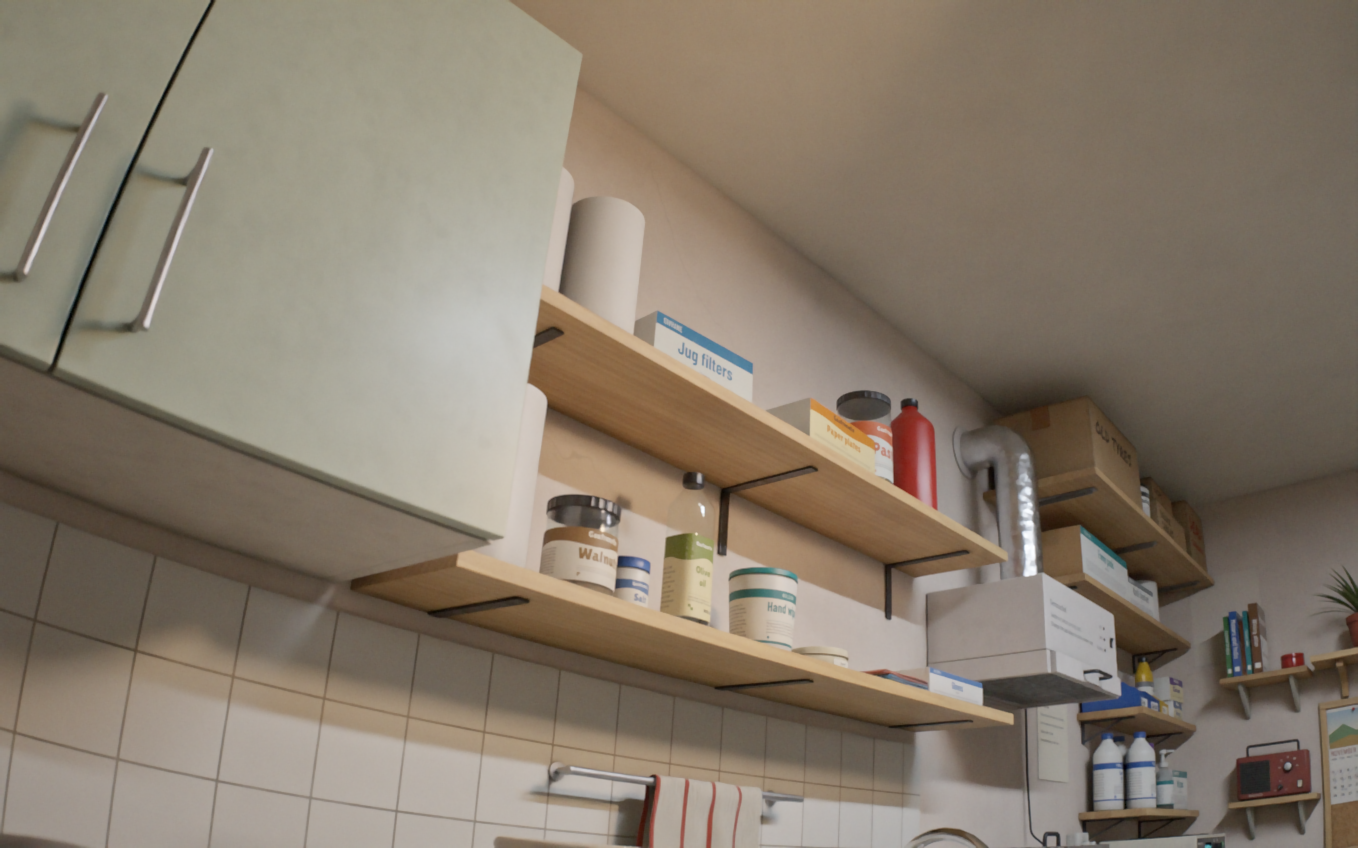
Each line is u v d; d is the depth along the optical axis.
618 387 1.252
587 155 1.513
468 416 0.817
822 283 1.974
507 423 0.848
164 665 0.844
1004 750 2.127
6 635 0.729
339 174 0.768
